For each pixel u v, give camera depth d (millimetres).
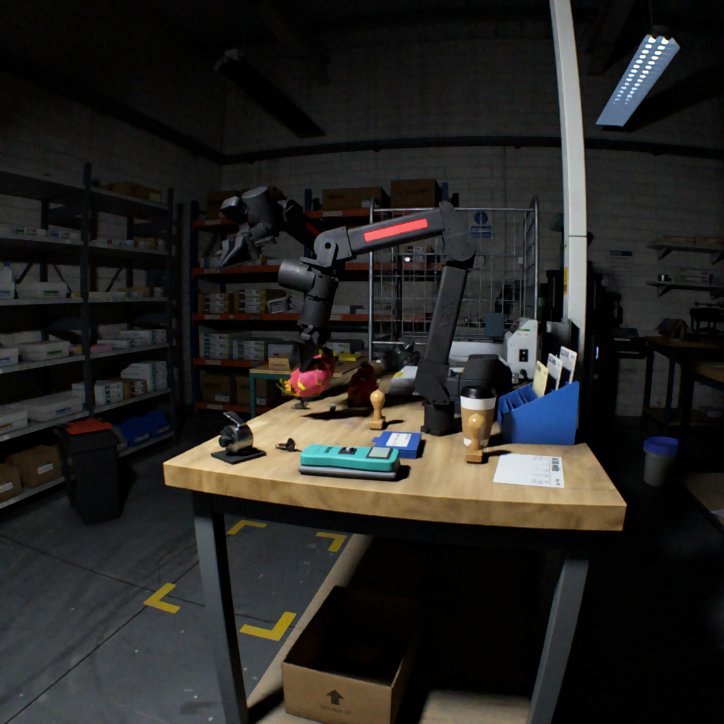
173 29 3750
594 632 1443
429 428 947
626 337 3680
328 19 3841
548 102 4048
